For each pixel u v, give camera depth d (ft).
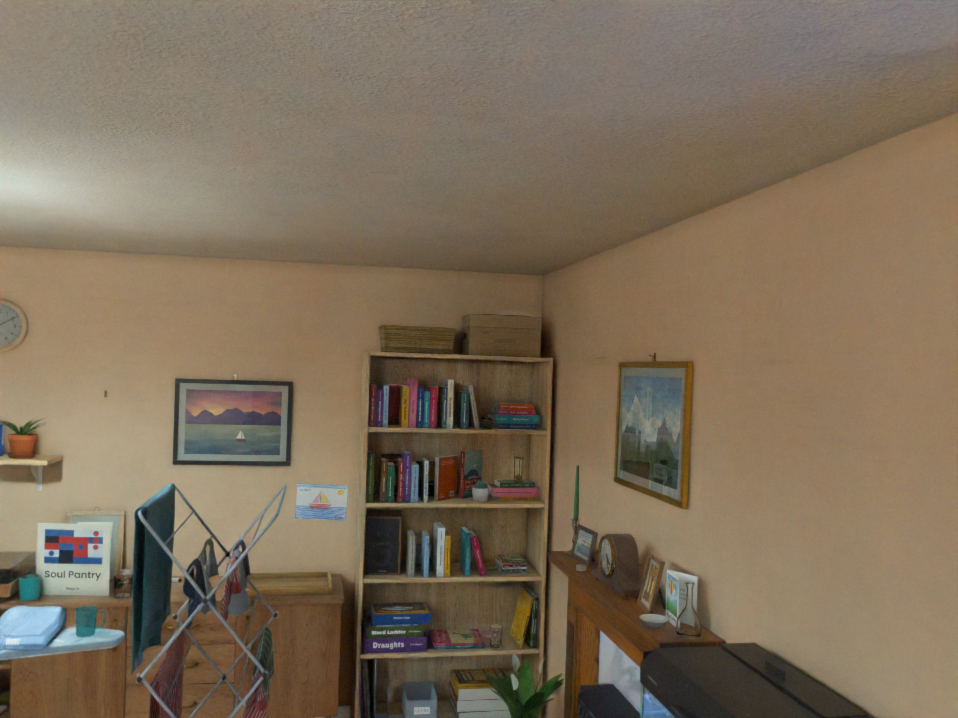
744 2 3.682
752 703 5.671
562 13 3.862
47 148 6.700
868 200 5.866
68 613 11.710
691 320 8.629
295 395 13.753
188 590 8.012
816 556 6.335
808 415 6.504
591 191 7.651
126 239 11.755
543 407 13.615
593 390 11.647
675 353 8.992
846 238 6.101
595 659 10.823
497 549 14.278
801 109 5.118
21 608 8.869
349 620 13.927
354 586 13.941
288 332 13.729
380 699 13.909
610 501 10.824
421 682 13.852
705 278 8.344
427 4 3.814
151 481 13.332
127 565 13.266
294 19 4.028
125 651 11.855
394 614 13.091
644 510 9.693
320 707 12.370
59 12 4.026
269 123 5.805
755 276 7.376
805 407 6.548
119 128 6.049
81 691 11.744
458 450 14.147
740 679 6.118
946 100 4.857
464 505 13.117
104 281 13.191
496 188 7.659
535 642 13.609
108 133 6.194
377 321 14.002
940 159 5.184
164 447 13.368
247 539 13.614
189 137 6.237
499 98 5.109
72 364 13.105
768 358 7.116
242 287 13.589
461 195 8.021
